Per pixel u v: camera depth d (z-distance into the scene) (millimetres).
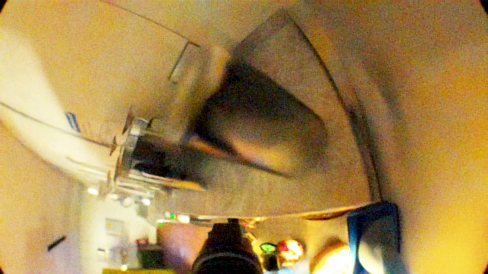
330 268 281
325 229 408
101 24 151
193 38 226
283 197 138
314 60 151
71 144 561
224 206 196
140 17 167
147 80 298
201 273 86
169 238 3453
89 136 500
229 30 219
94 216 2937
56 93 242
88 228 2637
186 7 173
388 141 116
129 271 2127
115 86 293
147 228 4002
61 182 1560
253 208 160
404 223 89
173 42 225
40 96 218
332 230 390
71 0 77
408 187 70
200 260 108
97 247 2578
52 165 1113
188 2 166
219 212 200
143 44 217
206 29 214
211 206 217
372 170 358
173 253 3088
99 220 3005
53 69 174
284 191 139
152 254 3402
